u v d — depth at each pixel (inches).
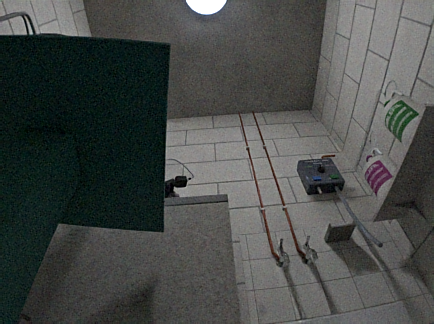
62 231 25.79
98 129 16.80
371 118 55.68
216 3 66.61
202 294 20.37
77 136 17.00
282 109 91.68
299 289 42.00
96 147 17.68
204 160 71.62
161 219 22.92
